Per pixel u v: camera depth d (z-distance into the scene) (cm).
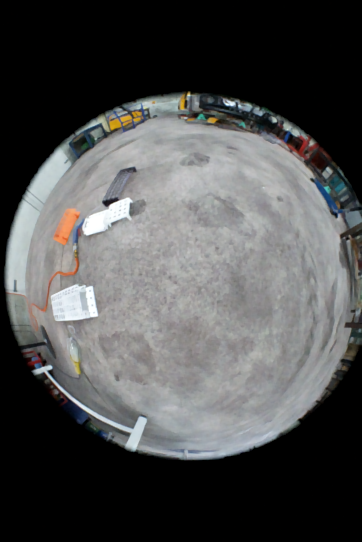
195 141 56.3
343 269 44.6
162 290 42.8
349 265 45.7
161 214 46.2
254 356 39.7
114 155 56.5
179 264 43.8
